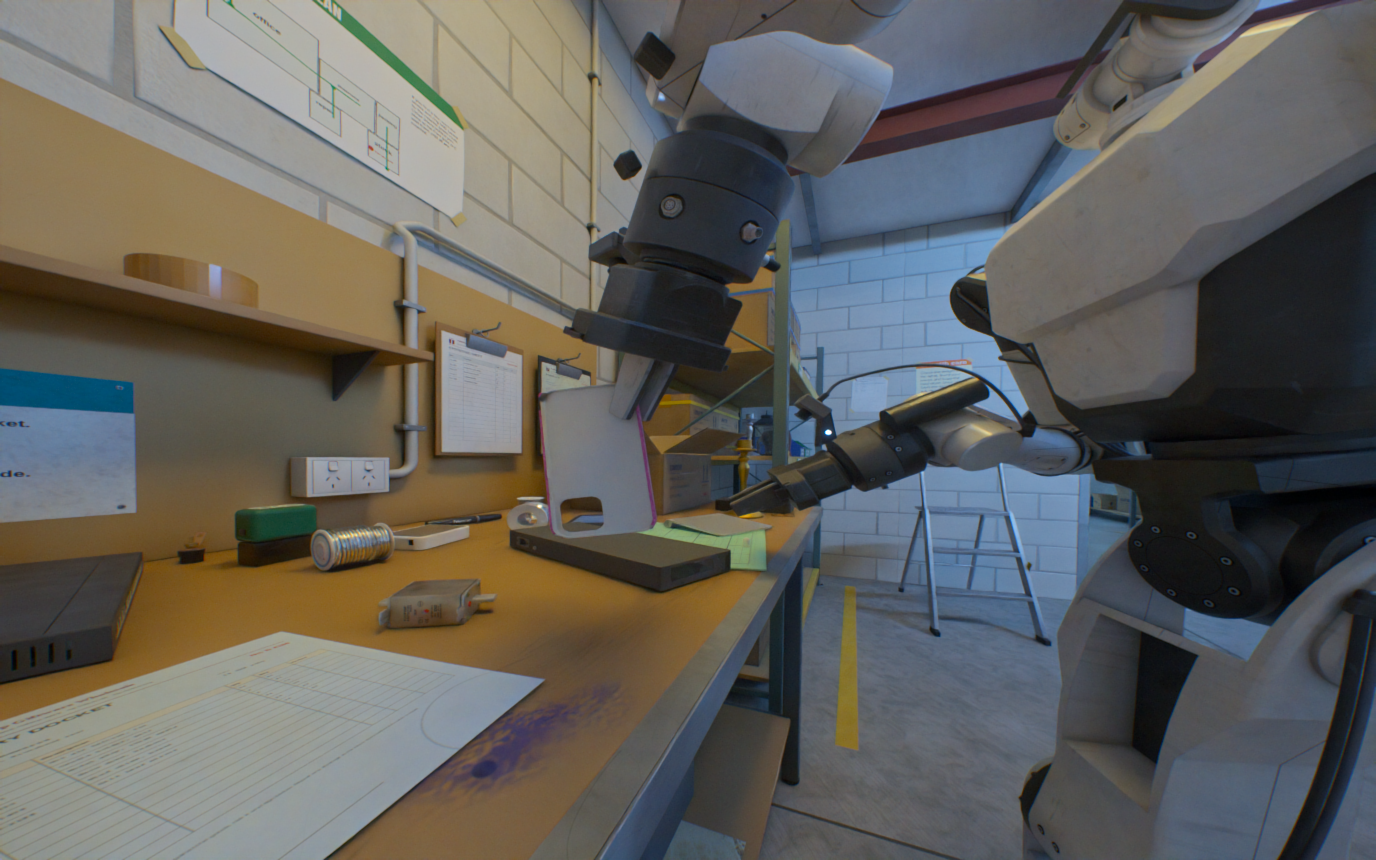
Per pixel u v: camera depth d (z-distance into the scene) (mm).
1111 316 324
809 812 987
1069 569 2484
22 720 197
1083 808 360
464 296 880
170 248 502
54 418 431
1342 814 287
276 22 620
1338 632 256
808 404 468
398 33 786
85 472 449
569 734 190
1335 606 260
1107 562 408
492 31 986
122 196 469
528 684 228
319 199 677
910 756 1175
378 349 617
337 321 665
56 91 453
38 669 236
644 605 356
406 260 751
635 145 1629
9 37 428
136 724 194
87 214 448
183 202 511
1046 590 2526
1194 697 298
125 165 470
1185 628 2083
